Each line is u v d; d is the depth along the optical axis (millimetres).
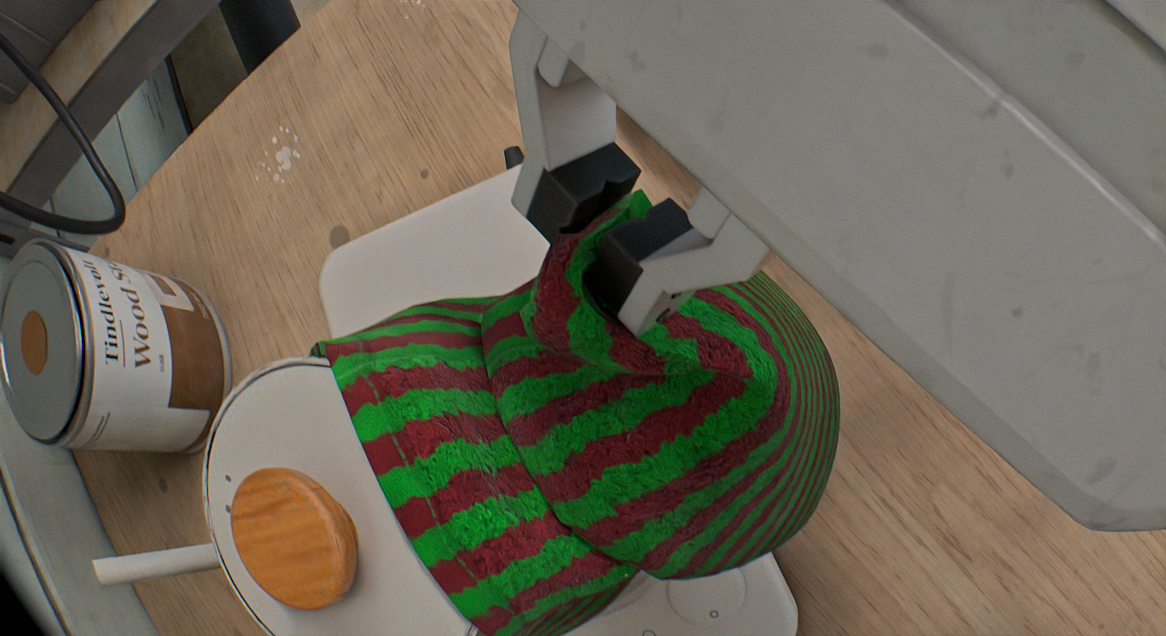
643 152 371
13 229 382
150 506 333
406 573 146
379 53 405
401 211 375
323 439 157
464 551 143
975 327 89
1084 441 84
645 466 153
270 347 359
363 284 332
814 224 99
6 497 264
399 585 145
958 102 83
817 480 227
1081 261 79
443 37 403
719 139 103
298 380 162
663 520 157
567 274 138
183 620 307
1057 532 295
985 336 89
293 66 410
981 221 85
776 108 97
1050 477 89
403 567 147
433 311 203
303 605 126
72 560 280
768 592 277
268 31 720
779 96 96
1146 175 75
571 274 139
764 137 99
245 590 145
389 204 377
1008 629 282
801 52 93
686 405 156
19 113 380
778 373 153
